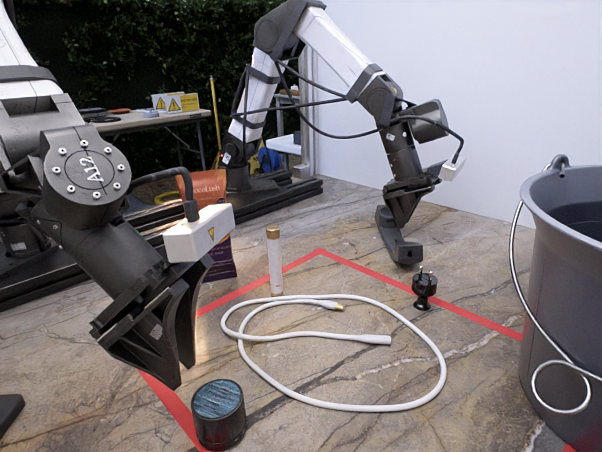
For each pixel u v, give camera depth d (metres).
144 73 3.563
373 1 0.946
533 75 0.758
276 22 0.728
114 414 0.436
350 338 0.531
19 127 0.332
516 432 0.403
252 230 0.877
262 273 0.706
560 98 0.739
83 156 0.288
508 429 0.406
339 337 0.535
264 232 0.866
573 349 0.353
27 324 0.588
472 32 0.811
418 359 0.501
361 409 0.428
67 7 3.025
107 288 0.344
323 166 1.239
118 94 3.453
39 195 0.319
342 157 1.171
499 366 0.486
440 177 0.697
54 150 0.279
